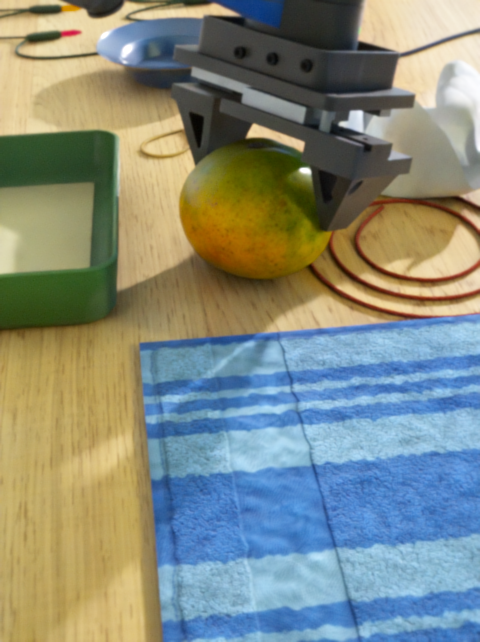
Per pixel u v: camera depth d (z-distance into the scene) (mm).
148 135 782
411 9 989
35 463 495
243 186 581
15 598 429
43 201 690
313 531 449
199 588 426
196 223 593
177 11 1004
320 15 561
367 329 567
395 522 452
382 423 505
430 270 620
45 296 568
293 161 594
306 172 594
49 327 585
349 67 560
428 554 437
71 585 434
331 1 560
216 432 503
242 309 593
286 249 587
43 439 508
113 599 427
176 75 838
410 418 507
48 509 470
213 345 560
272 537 447
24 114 820
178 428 506
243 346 558
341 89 562
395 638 403
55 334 579
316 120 564
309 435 499
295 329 576
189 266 632
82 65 899
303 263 604
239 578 429
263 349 555
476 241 645
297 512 458
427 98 822
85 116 813
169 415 514
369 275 618
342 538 445
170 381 536
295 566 434
